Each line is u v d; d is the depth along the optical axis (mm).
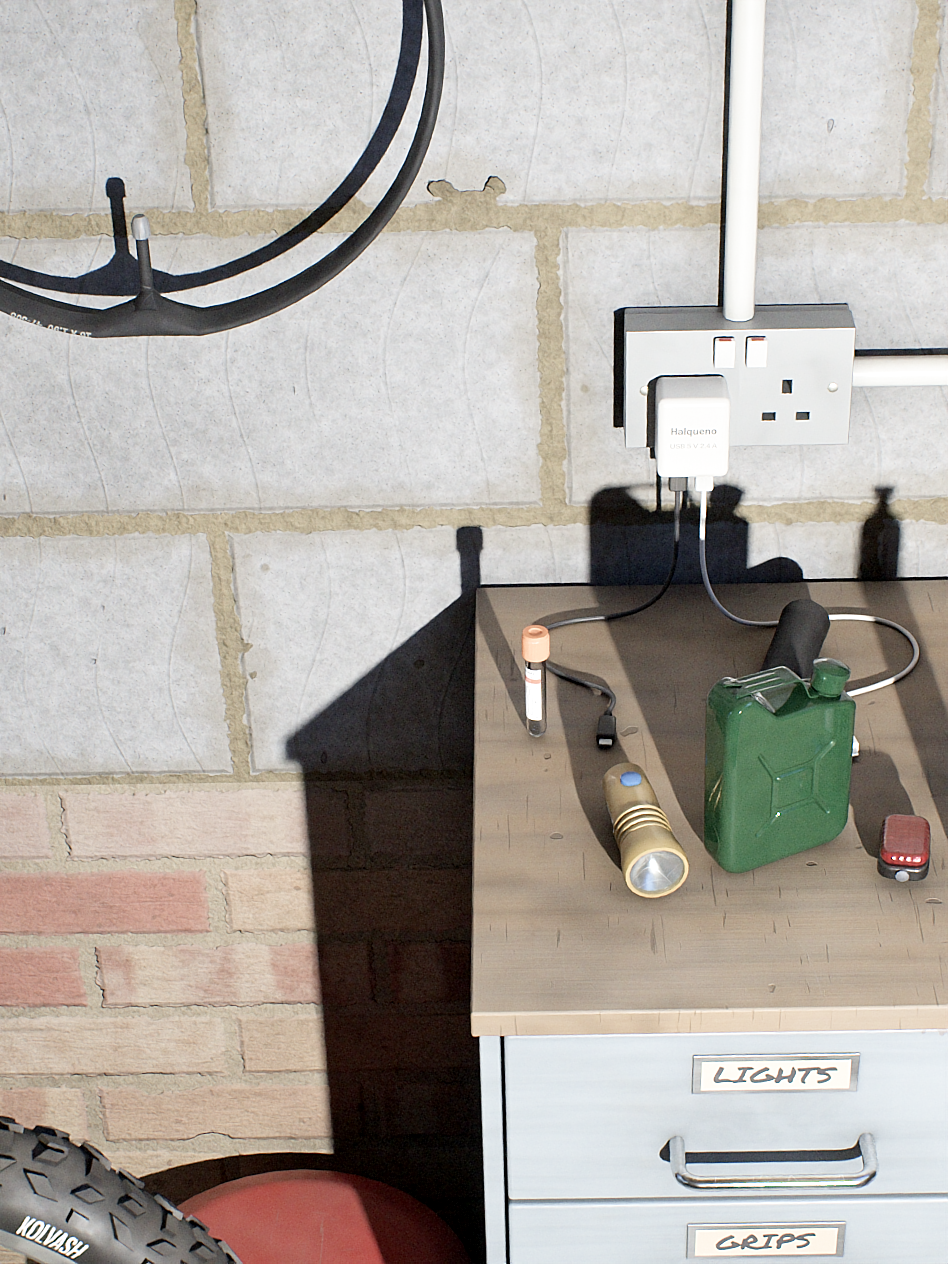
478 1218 2143
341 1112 2073
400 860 1925
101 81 1576
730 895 1498
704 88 1578
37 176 1612
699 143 1599
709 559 1773
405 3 1548
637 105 1584
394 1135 2088
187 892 1943
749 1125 1480
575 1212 1521
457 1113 2074
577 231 1633
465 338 1676
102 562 1775
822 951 1455
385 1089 2059
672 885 1492
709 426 1629
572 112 1587
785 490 1741
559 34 1559
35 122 1592
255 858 1924
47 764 1875
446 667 1825
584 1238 1534
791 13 1550
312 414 1709
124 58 1568
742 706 1438
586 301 1661
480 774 1600
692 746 1619
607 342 1678
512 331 1673
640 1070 1456
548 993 1431
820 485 1739
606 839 1544
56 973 1990
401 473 1734
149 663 1824
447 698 1840
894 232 1632
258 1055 2038
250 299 1595
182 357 1685
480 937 1472
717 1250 1537
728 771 1460
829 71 1571
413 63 1569
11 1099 2067
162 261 1645
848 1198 1517
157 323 1585
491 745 1625
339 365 1688
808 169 1608
